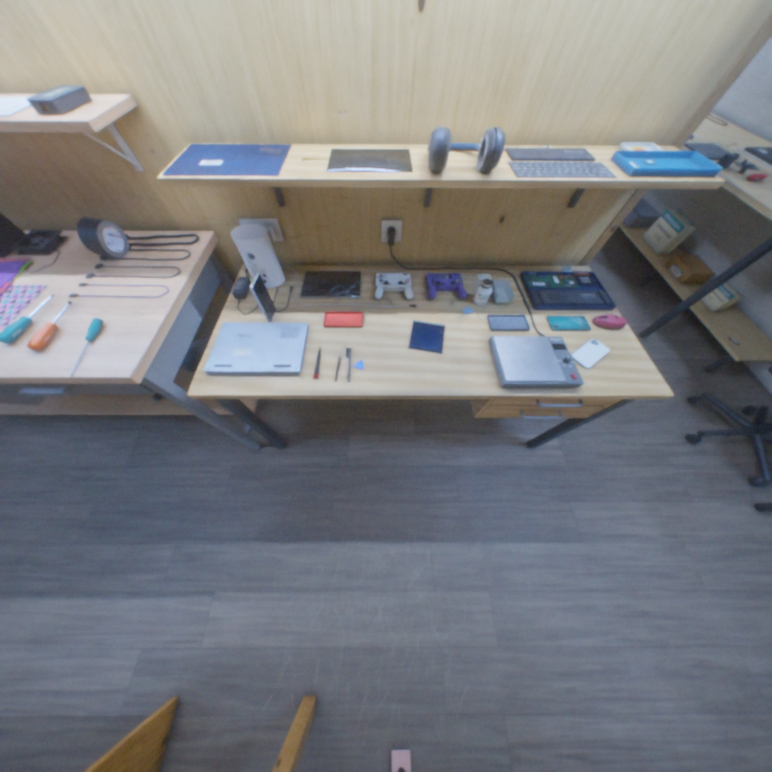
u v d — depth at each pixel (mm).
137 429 1507
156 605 1105
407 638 1056
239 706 959
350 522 1268
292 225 992
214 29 600
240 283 1009
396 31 603
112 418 1541
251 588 1136
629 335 922
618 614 1097
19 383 753
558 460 1427
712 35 608
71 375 658
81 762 892
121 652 1031
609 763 896
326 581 1150
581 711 957
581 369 846
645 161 713
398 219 973
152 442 1468
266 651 1034
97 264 881
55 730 928
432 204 928
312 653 1032
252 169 684
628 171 675
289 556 1196
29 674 999
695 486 1361
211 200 916
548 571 1172
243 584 1143
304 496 1327
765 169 1446
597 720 946
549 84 675
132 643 1044
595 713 955
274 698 970
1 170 837
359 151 749
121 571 1164
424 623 1080
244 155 729
